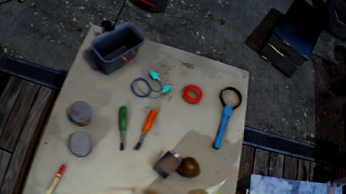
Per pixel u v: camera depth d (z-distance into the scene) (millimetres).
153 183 1033
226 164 1126
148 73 1248
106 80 1189
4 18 2218
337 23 2890
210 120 1205
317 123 2396
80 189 962
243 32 2701
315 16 2596
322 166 2196
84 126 1074
